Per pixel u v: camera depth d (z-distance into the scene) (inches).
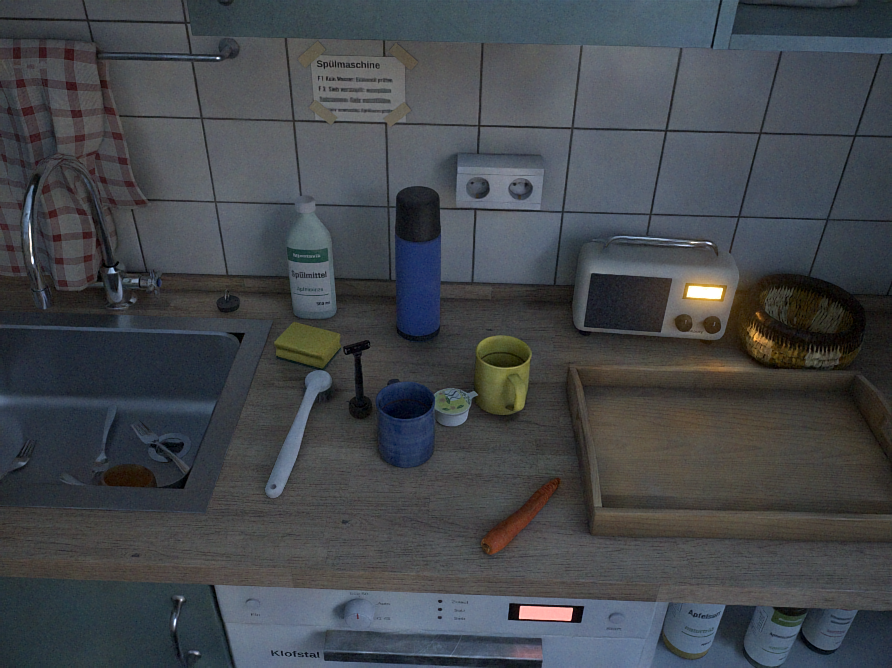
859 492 44.32
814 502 43.69
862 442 47.52
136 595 43.45
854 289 58.51
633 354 54.66
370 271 59.08
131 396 59.38
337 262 58.73
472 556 40.93
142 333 56.11
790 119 51.33
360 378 47.66
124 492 43.96
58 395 59.52
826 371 50.62
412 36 36.75
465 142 53.00
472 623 43.83
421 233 50.48
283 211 56.46
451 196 55.32
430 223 50.36
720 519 41.14
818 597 39.93
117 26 49.45
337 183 55.06
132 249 58.70
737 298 58.92
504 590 40.49
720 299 52.85
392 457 45.33
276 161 54.27
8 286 60.36
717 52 49.07
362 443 47.39
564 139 52.64
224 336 55.91
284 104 51.94
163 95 51.88
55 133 49.48
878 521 41.01
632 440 47.39
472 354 54.42
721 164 53.27
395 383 45.95
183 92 51.72
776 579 40.04
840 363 51.32
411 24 36.44
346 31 36.73
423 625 44.10
